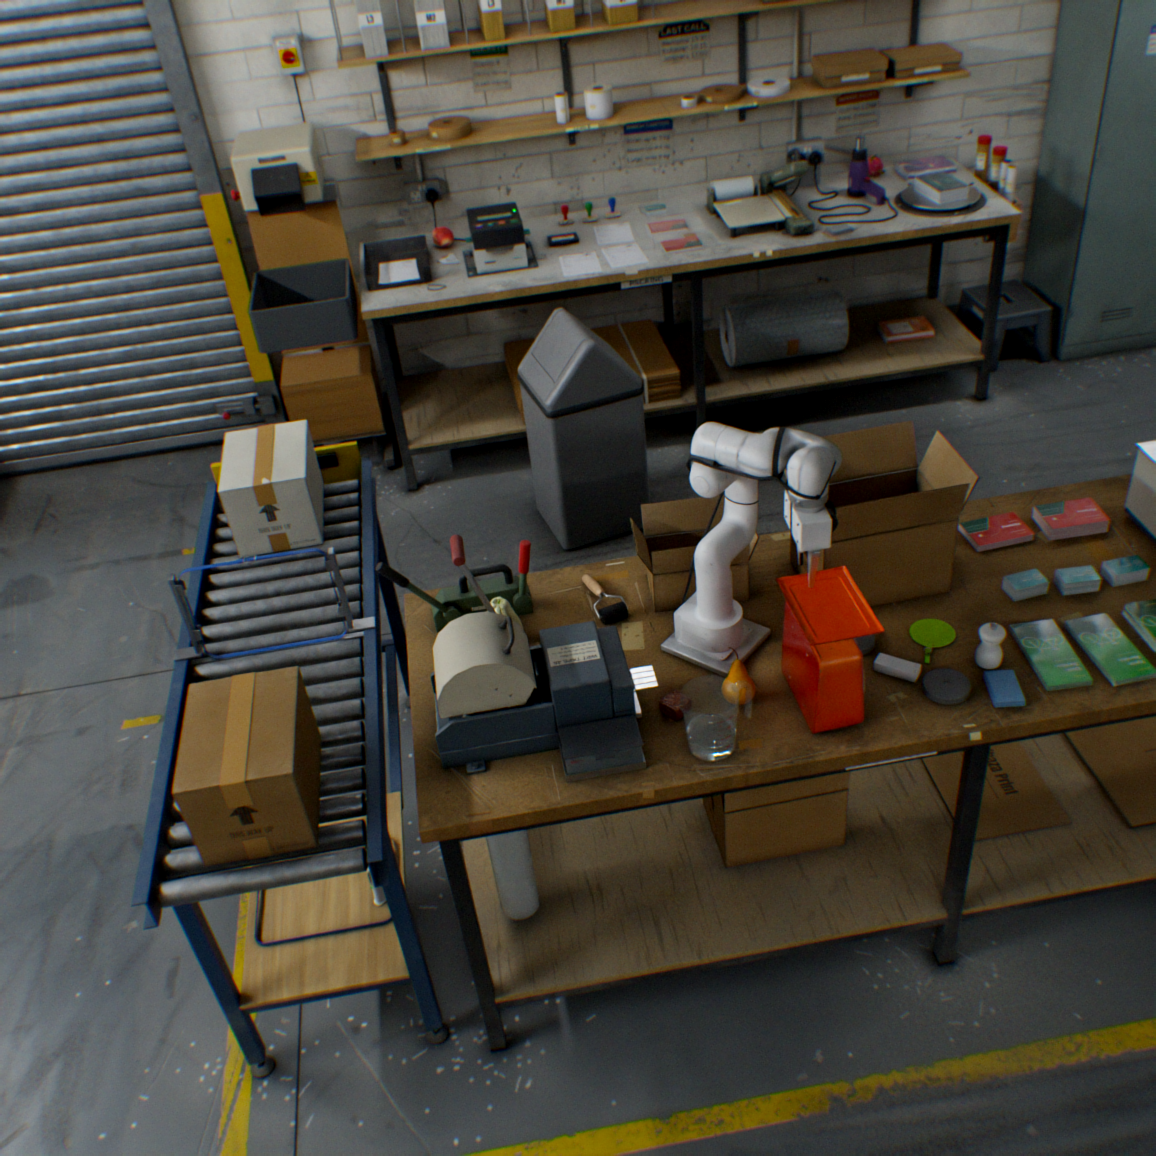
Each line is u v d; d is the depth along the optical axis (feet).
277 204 14.762
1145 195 16.396
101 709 13.497
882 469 9.426
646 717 8.515
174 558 15.767
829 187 16.643
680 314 18.156
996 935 10.148
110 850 11.806
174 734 8.847
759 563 9.823
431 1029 9.721
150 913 7.857
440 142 15.362
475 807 7.984
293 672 8.248
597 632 8.428
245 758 7.613
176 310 16.714
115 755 12.879
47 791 12.538
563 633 8.444
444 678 7.932
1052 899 9.649
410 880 11.176
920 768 10.756
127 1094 9.701
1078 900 10.350
